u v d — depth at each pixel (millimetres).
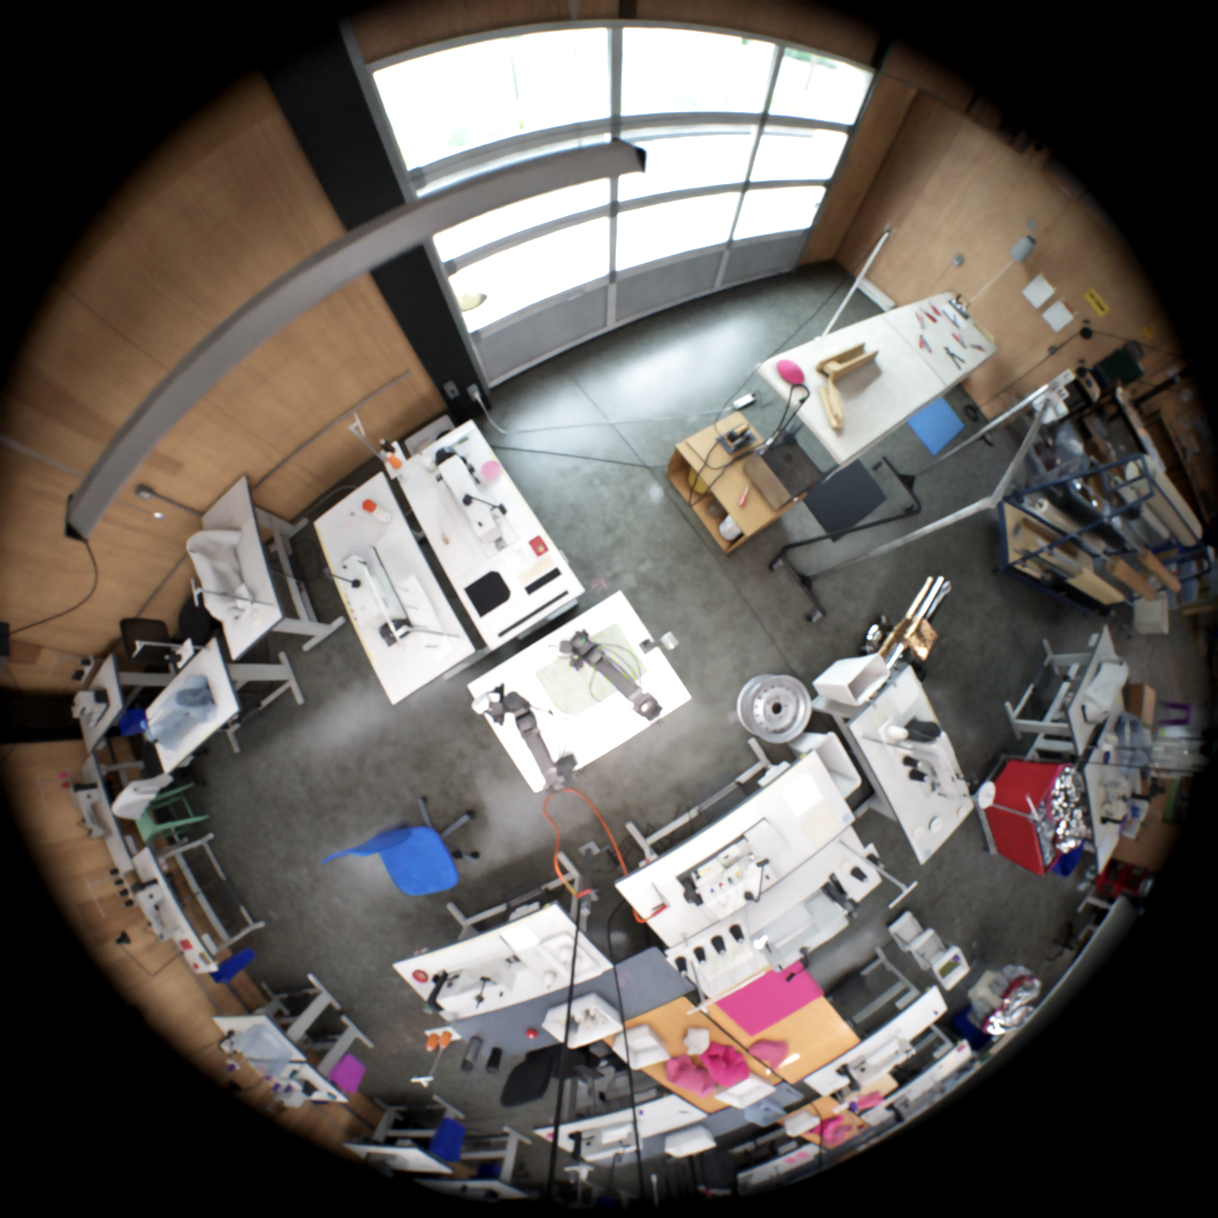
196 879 2030
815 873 1523
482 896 2174
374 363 2060
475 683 1711
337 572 1842
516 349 2675
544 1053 1491
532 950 1460
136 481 1341
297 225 1009
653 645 1470
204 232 719
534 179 388
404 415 2645
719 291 3142
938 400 2938
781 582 2587
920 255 2404
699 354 2970
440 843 1848
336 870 2173
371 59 480
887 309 3126
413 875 1794
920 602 2241
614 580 2598
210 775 2278
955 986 1671
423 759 2371
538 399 2879
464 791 2331
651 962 1458
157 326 874
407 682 1735
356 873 2177
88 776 1495
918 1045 1371
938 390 1970
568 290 2356
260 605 1810
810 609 2549
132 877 1442
